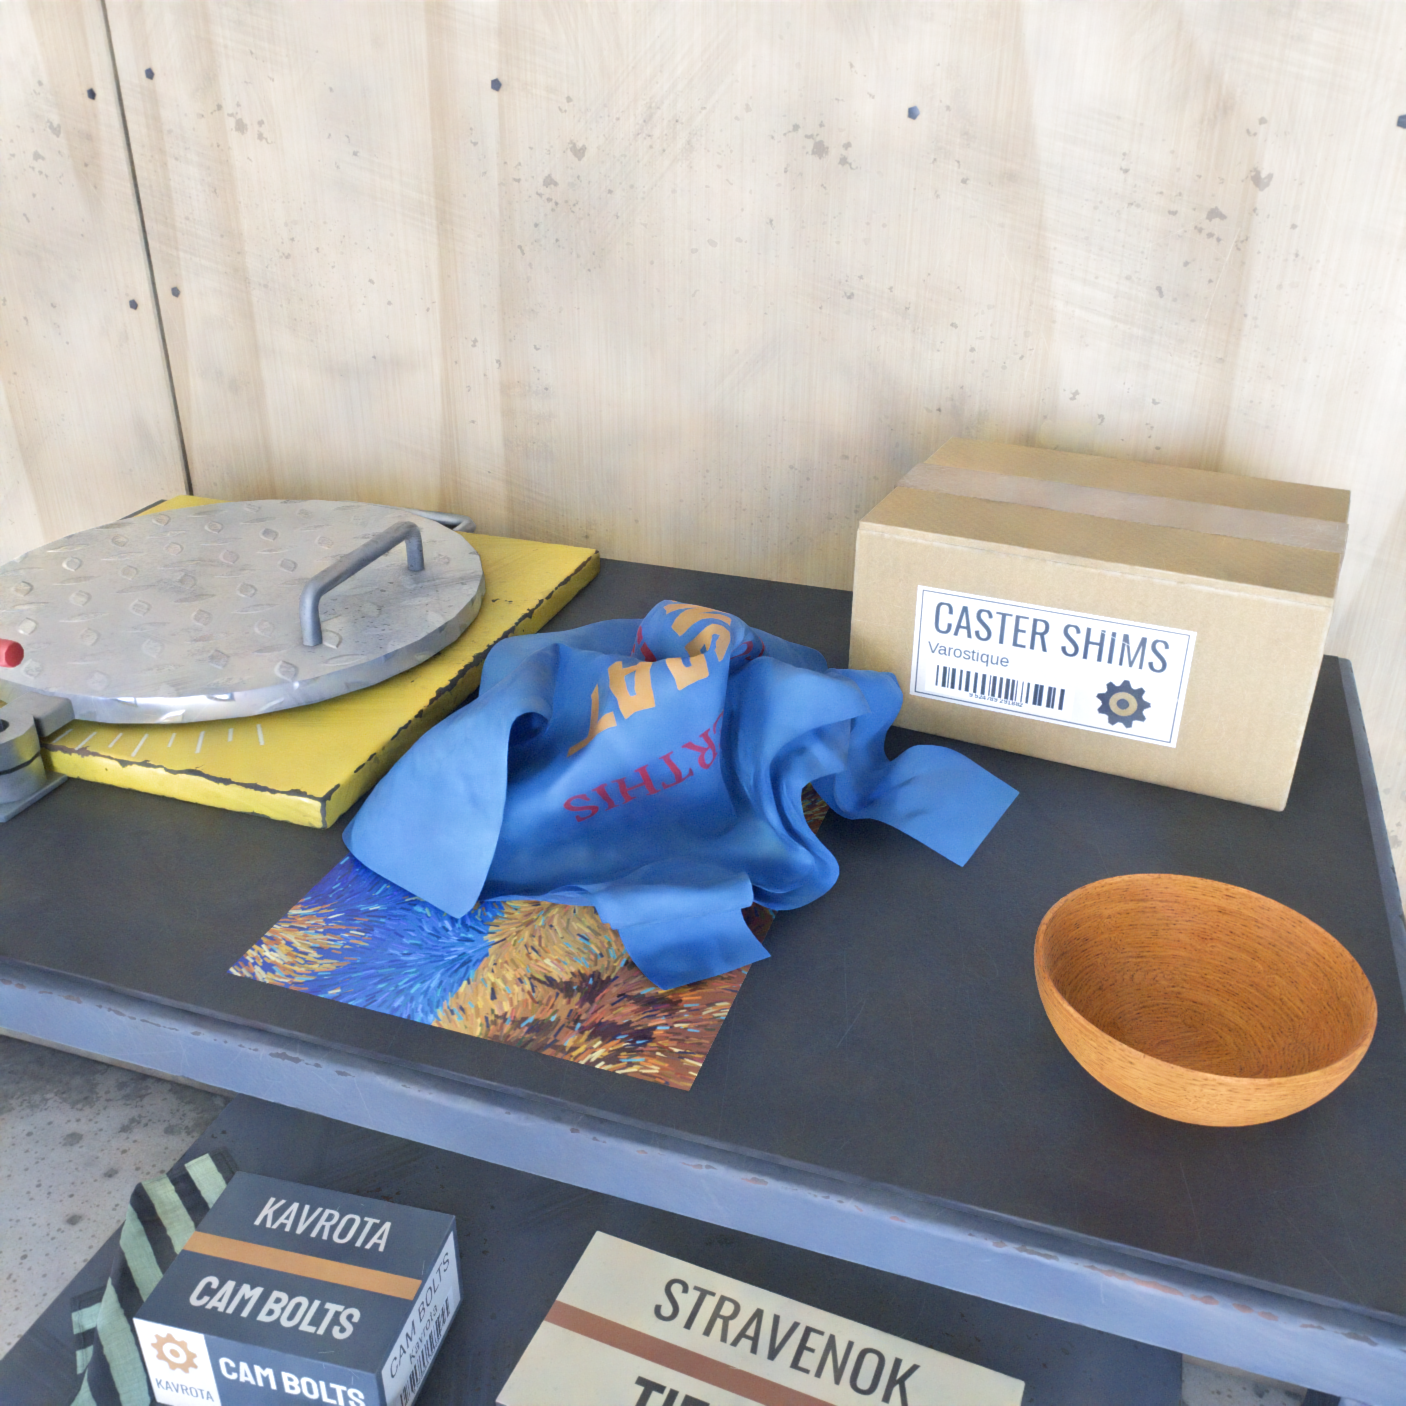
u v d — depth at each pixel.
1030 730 0.732
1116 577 0.675
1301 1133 0.496
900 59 0.849
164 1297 1.035
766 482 1.006
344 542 0.912
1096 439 0.915
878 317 0.925
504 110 0.944
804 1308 1.007
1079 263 0.869
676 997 0.561
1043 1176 0.478
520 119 0.944
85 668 0.741
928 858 0.653
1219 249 0.839
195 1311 1.024
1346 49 0.772
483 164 0.967
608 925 0.604
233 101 1.007
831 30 0.854
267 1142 1.307
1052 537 0.704
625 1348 0.976
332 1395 1.003
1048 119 0.837
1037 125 0.841
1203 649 0.671
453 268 1.010
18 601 0.821
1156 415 0.895
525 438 1.055
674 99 0.904
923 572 0.720
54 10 1.020
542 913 0.612
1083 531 0.712
